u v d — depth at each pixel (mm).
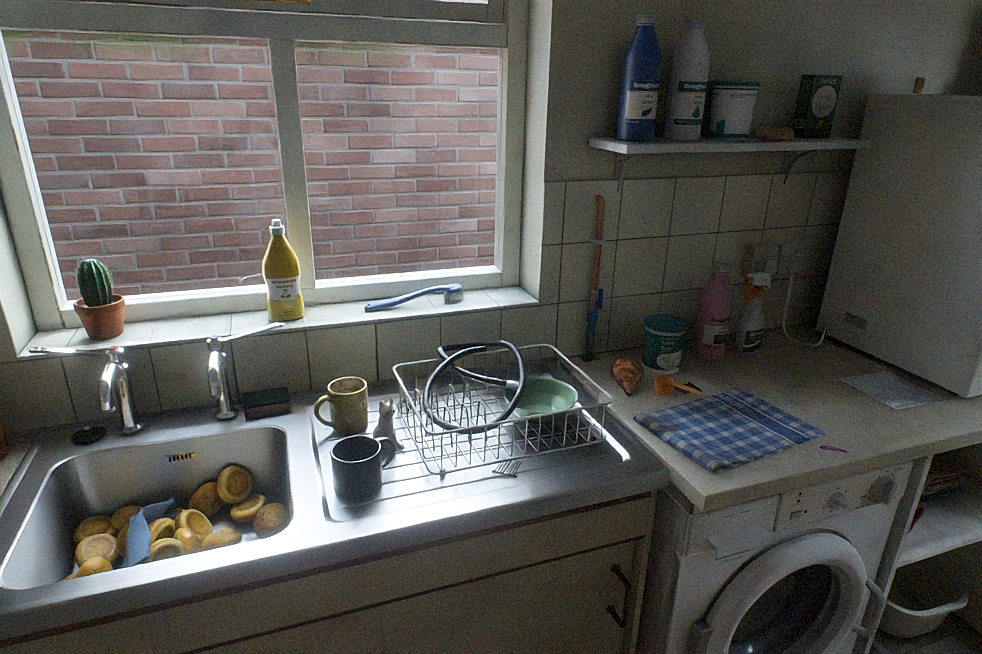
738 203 1669
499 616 1240
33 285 1283
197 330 1333
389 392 1449
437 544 1085
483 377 1331
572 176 1480
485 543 1126
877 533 1441
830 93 1544
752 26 1505
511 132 1519
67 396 1257
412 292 1577
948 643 1921
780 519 1283
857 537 1418
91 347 1240
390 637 1160
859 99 1695
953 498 1853
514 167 1553
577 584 1286
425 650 1203
